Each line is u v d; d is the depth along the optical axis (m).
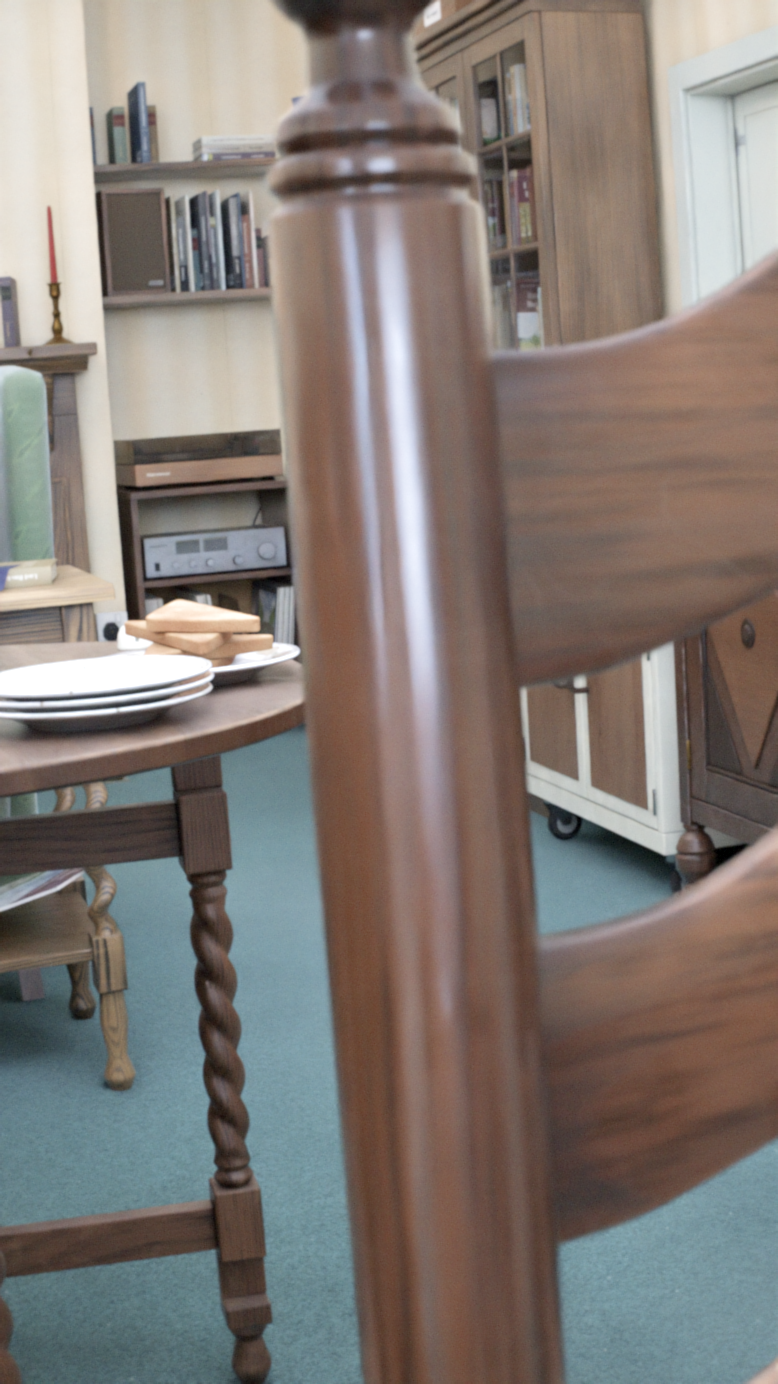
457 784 0.349
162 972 3.290
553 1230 0.368
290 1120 2.558
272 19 5.680
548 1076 0.369
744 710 3.025
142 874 4.015
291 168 0.347
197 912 1.753
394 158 0.341
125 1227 1.784
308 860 4.046
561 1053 0.370
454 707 0.349
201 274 5.539
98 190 5.604
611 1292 1.989
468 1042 0.353
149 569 5.443
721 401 0.378
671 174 4.109
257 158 5.483
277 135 0.354
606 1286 2.004
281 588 5.546
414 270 0.342
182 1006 3.091
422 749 0.348
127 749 1.270
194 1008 3.077
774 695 2.923
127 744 1.280
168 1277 2.095
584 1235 0.375
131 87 5.587
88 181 5.243
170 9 5.585
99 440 5.358
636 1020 0.377
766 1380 0.401
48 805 4.813
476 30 4.315
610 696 3.578
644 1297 1.971
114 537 5.410
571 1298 1.982
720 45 3.813
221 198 5.716
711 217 4.028
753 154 3.951
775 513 0.383
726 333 0.378
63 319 5.279
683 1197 2.218
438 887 0.350
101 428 5.355
